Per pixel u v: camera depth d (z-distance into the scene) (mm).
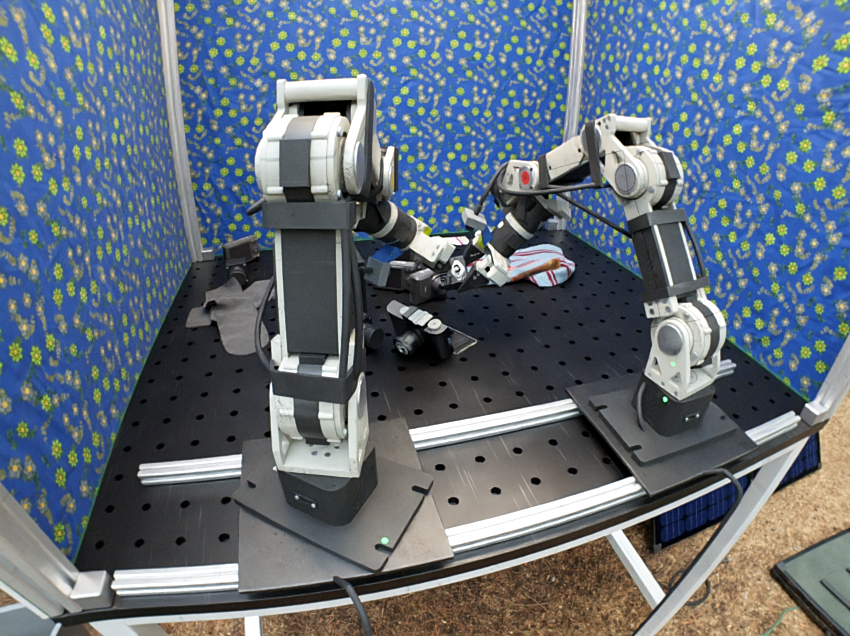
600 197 1134
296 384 351
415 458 502
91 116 511
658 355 504
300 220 323
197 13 817
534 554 464
